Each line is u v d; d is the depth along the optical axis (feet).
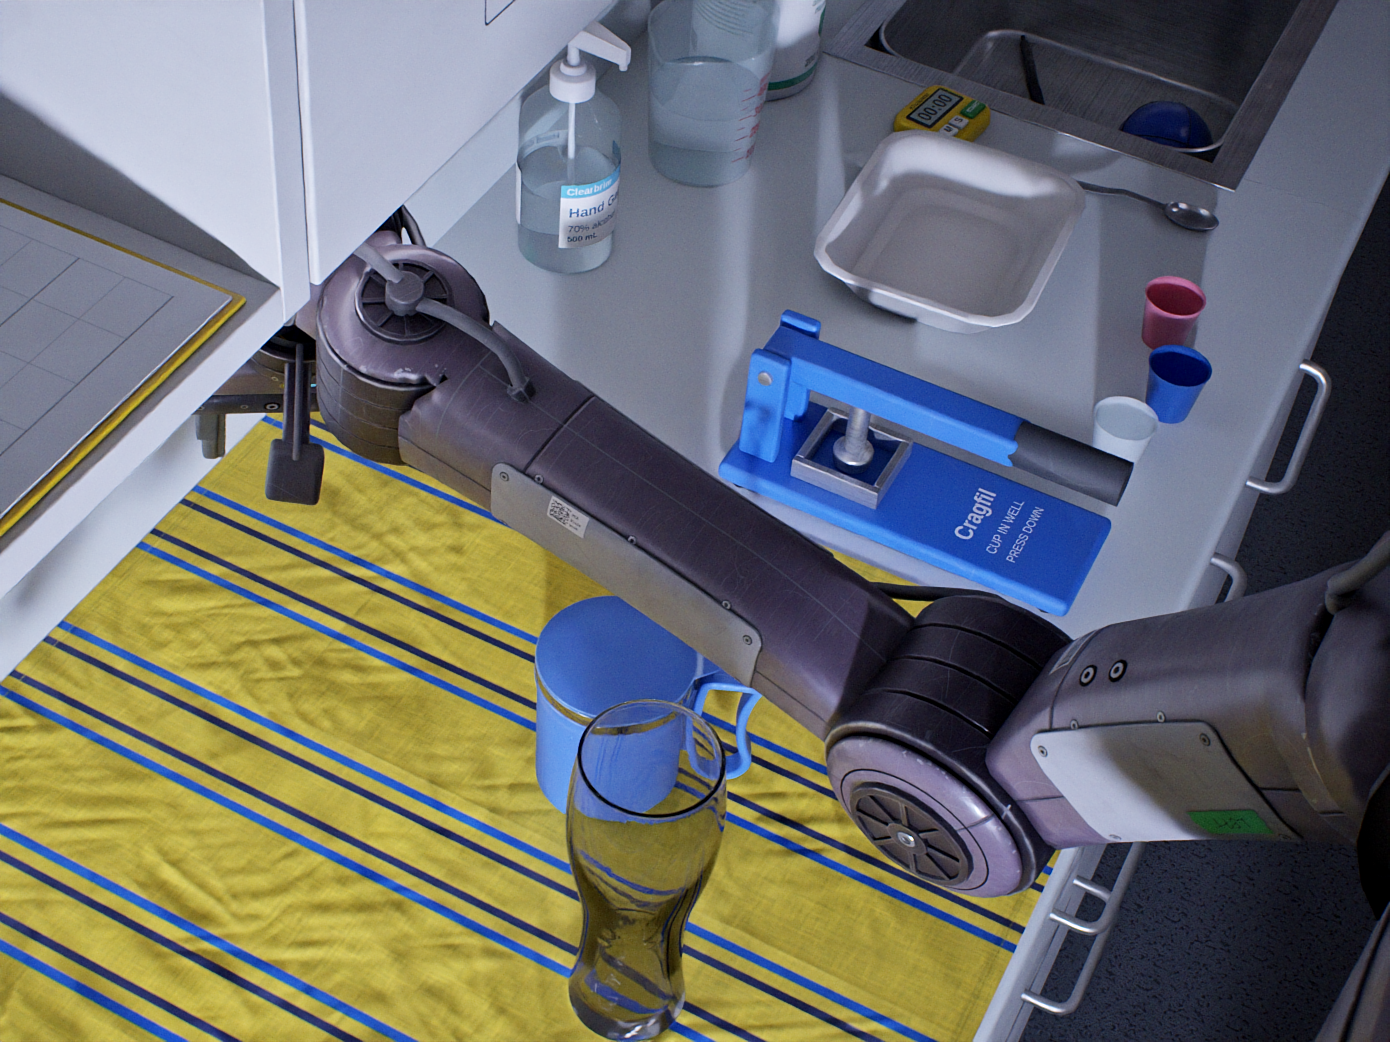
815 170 5.299
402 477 4.436
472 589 4.225
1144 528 4.470
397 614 4.166
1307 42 5.852
